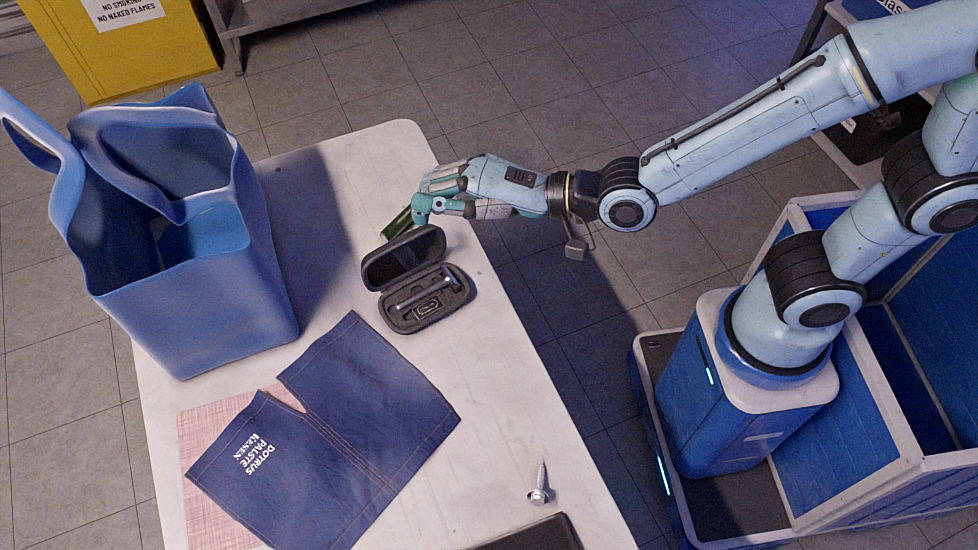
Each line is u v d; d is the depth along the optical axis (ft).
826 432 4.185
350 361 3.443
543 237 6.914
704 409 4.165
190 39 7.750
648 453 5.687
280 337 3.448
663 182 2.569
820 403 3.764
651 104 7.971
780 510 4.845
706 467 4.659
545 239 6.901
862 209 2.890
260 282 3.041
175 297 2.921
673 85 8.150
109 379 6.062
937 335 5.145
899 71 2.081
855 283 3.112
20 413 5.884
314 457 3.176
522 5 9.006
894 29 2.064
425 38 8.637
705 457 4.487
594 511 3.066
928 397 5.244
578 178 2.758
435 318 3.546
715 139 2.414
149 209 3.955
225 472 3.148
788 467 4.726
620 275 6.661
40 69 8.357
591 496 3.103
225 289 3.024
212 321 3.153
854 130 6.914
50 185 7.316
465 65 8.351
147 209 3.947
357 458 3.184
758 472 4.996
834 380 3.804
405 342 3.537
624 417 5.862
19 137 2.920
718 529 4.776
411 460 3.179
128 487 5.535
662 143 2.583
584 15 8.888
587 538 3.002
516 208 2.774
